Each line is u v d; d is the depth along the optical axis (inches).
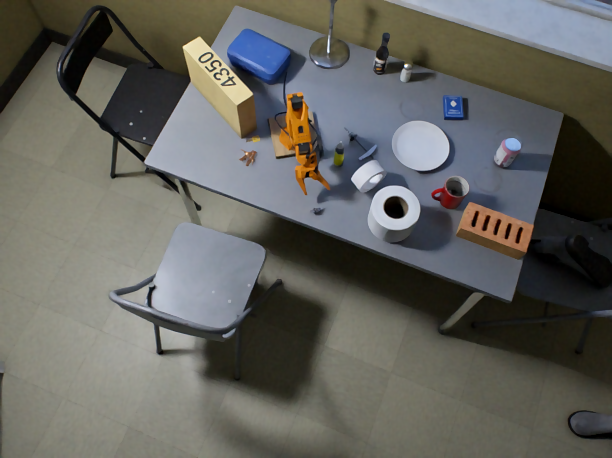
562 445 94.56
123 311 102.10
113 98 97.51
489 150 81.62
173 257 86.95
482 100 84.79
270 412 95.95
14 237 107.10
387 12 81.55
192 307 84.08
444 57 84.81
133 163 113.26
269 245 107.14
